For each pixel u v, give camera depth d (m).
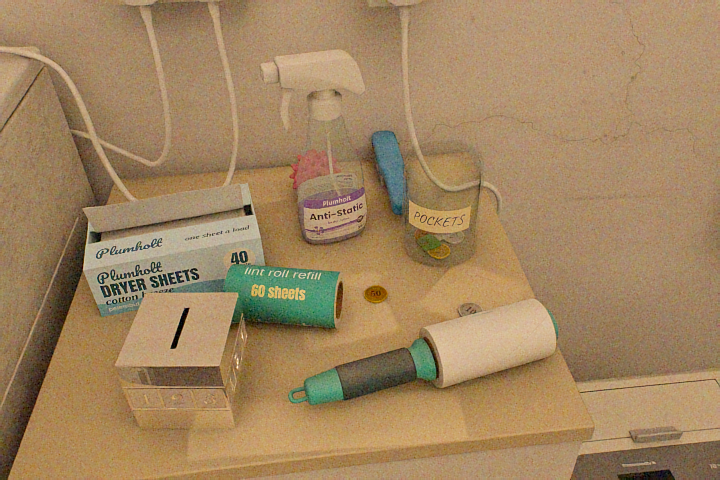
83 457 0.515
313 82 0.600
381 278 0.670
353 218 0.702
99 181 0.847
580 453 0.812
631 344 1.187
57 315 0.670
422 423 0.530
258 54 0.763
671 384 0.890
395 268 0.682
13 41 0.724
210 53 0.756
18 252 0.601
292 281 0.591
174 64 0.759
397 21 0.757
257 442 0.520
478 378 0.565
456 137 0.865
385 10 0.747
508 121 0.859
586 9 0.774
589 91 0.845
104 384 0.571
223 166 0.853
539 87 0.832
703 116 0.890
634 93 0.854
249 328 0.619
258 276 0.597
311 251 0.707
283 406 0.547
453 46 0.784
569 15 0.776
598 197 0.959
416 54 0.785
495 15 0.766
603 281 1.074
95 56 0.744
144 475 0.501
